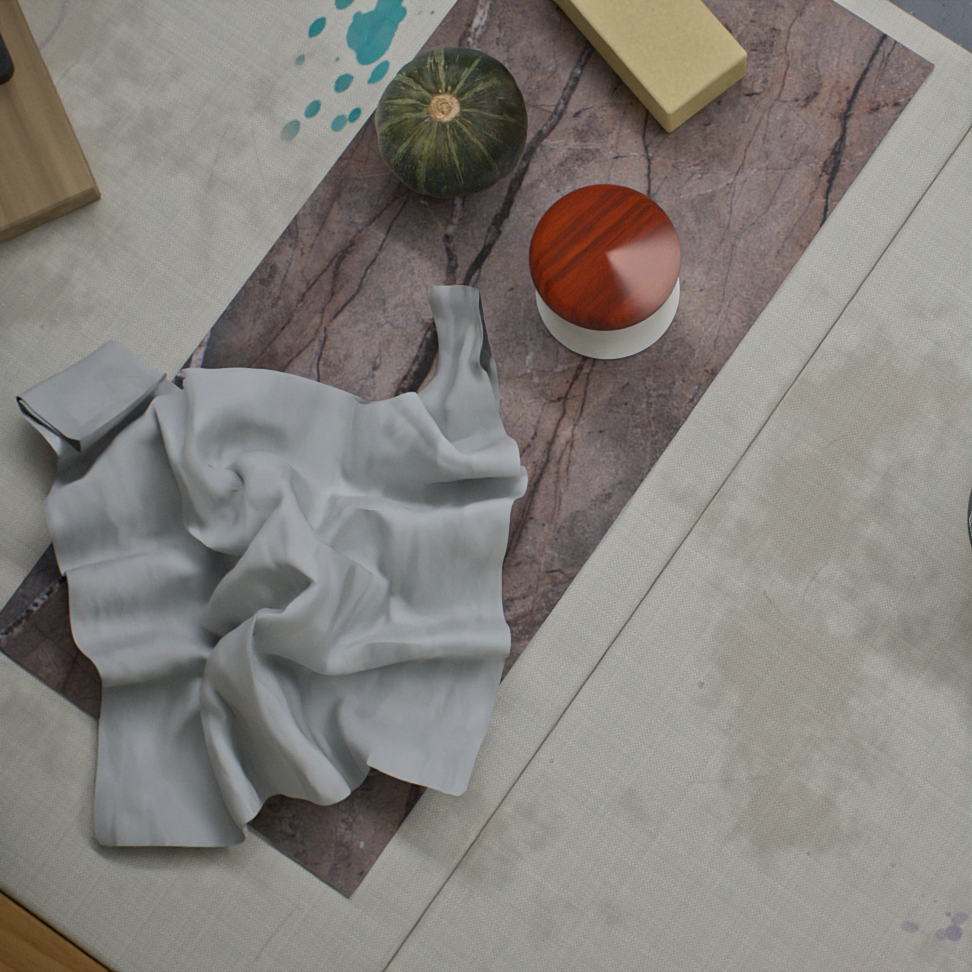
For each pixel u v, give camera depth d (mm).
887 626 1243
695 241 1282
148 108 1298
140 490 1223
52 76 1301
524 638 1237
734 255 1280
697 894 1214
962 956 1209
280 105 1299
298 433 1239
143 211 1286
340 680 1224
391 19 1309
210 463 1205
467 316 1241
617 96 1298
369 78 1302
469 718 1218
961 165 1295
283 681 1191
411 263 1278
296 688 1202
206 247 1282
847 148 1293
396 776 1186
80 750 1226
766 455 1261
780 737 1231
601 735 1230
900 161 1295
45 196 1269
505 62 1302
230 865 1215
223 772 1188
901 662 1239
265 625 1157
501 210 1285
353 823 1217
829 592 1246
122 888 1212
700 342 1270
